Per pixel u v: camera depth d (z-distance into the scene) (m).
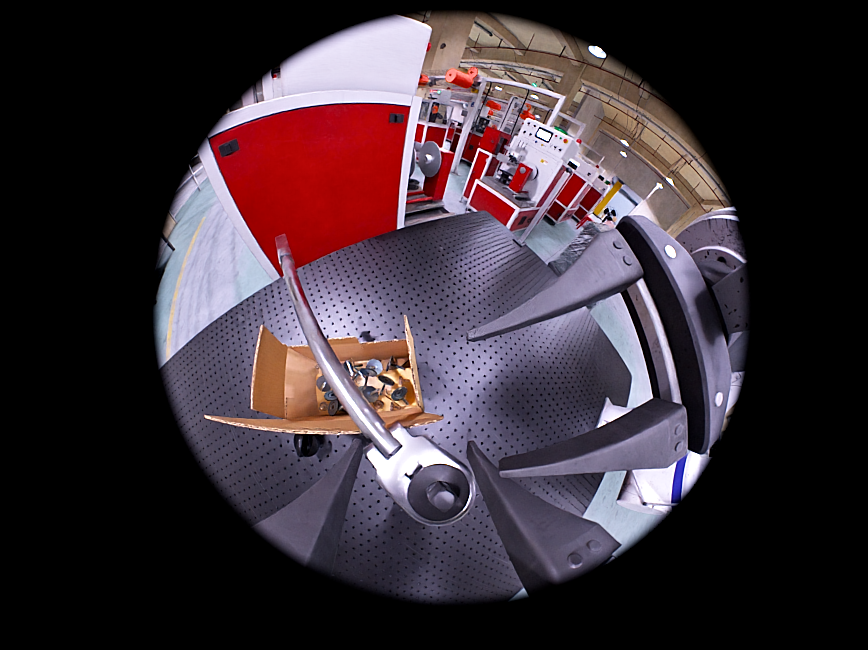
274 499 0.124
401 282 0.510
